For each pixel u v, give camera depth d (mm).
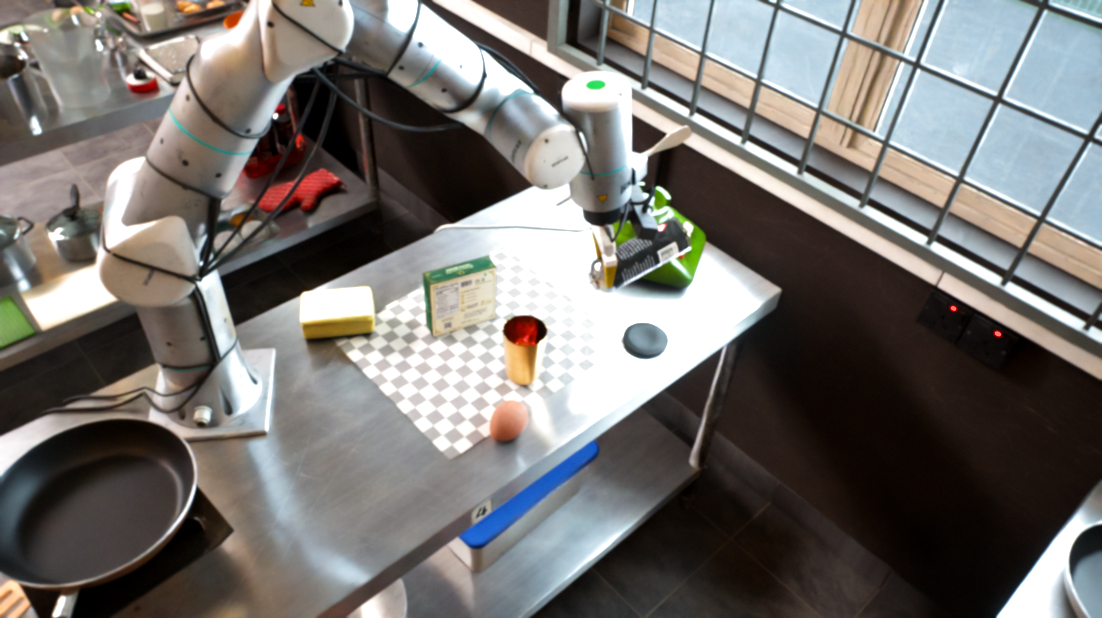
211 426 1327
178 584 1146
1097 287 1443
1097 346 1356
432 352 1495
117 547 1055
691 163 1924
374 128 3046
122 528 1075
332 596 1146
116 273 1026
